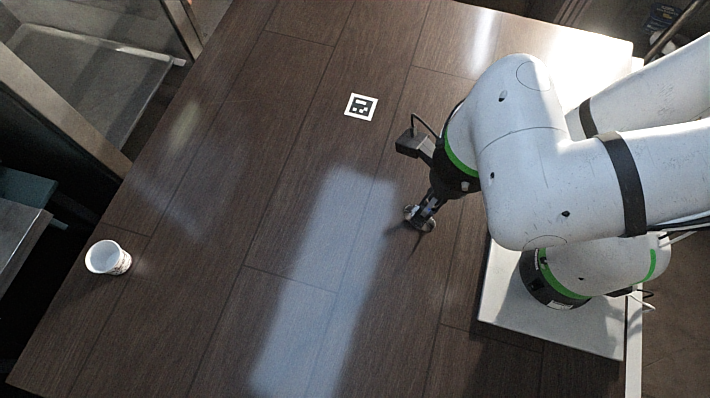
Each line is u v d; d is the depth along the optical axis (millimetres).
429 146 607
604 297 742
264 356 696
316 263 765
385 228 797
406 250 780
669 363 1405
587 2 1388
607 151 347
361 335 714
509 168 384
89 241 770
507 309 729
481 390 683
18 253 768
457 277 761
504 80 419
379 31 1009
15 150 985
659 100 509
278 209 807
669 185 326
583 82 961
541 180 363
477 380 689
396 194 828
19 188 942
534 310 730
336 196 822
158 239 775
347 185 833
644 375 1387
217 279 747
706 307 1488
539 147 377
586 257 564
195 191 818
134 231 781
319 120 896
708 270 1546
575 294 655
